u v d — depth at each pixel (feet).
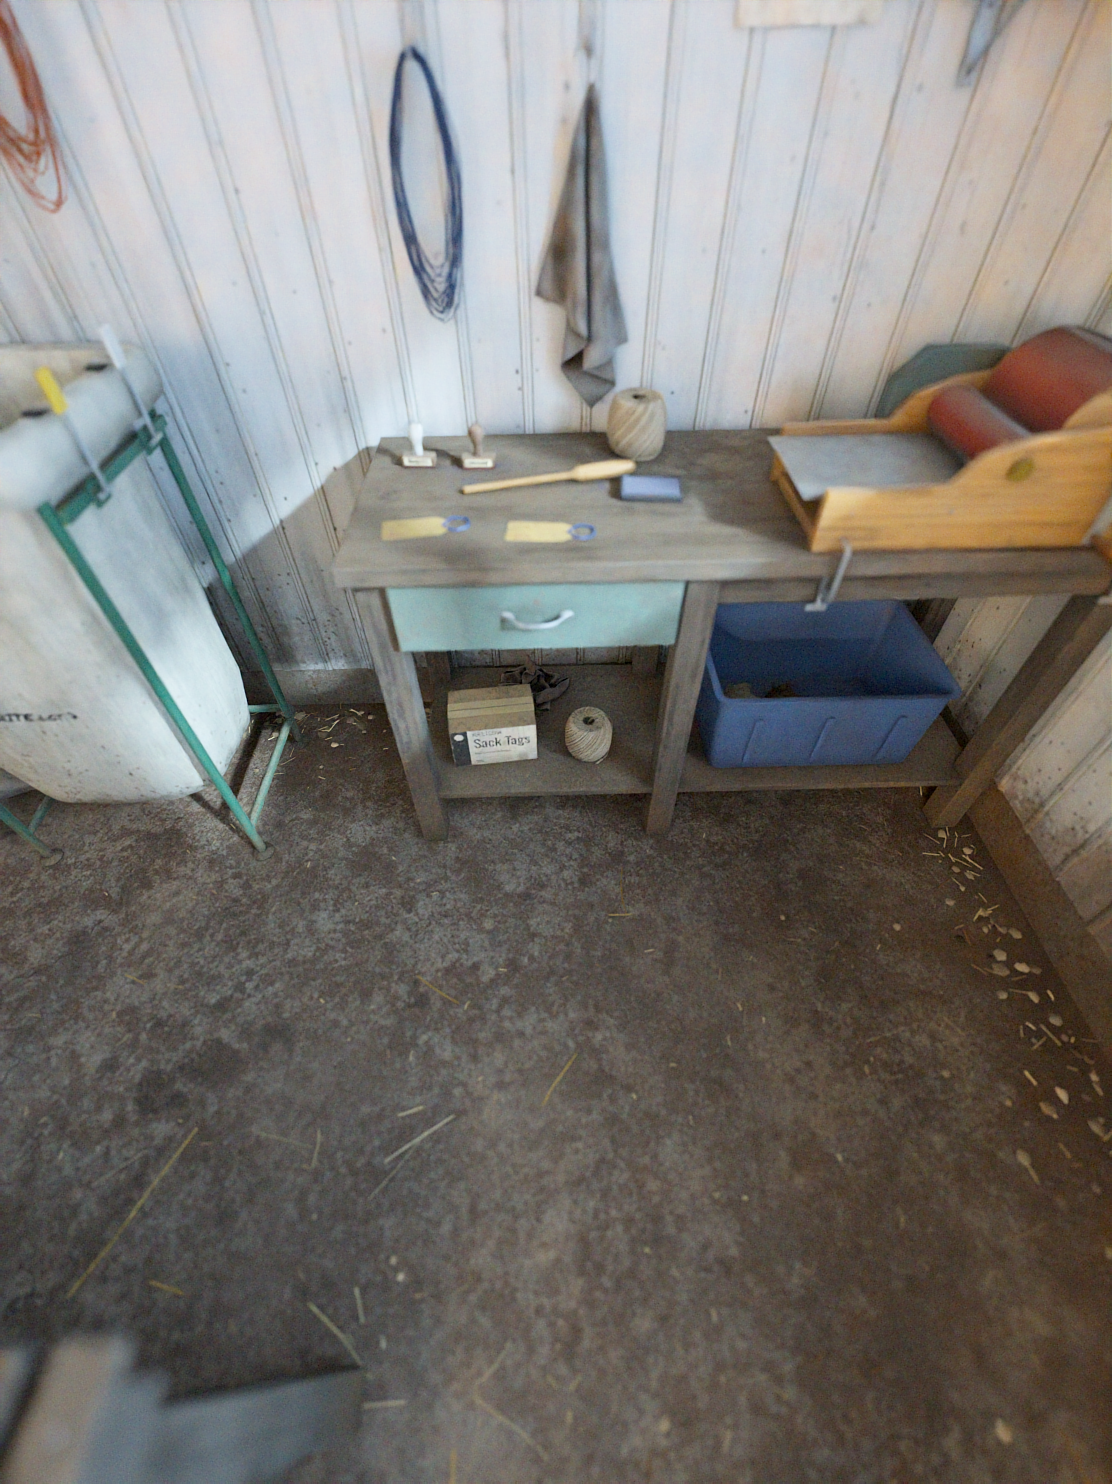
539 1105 3.932
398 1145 3.799
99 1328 3.278
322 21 3.056
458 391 4.261
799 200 3.569
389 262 3.728
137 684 3.946
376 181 3.467
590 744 4.855
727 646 5.398
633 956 4.566
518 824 5.350
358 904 4.867
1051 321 4.048
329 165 3.427
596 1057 4.114
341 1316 3.295
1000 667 4.939
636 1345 3.210
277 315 3.922
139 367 3.615
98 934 4.727
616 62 3.175
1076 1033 4.188
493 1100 3.954
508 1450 2.978
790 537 3.406
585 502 3.692
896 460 3.408
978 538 3.265
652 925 4.725
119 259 3.705
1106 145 3.439
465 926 4.735
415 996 4.391
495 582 3.323
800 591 3.546
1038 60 3.211
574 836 5.263
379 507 3.677
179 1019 4.306
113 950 4.642
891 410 3.608
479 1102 3.947
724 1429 3.016
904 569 3.325
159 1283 3.392
